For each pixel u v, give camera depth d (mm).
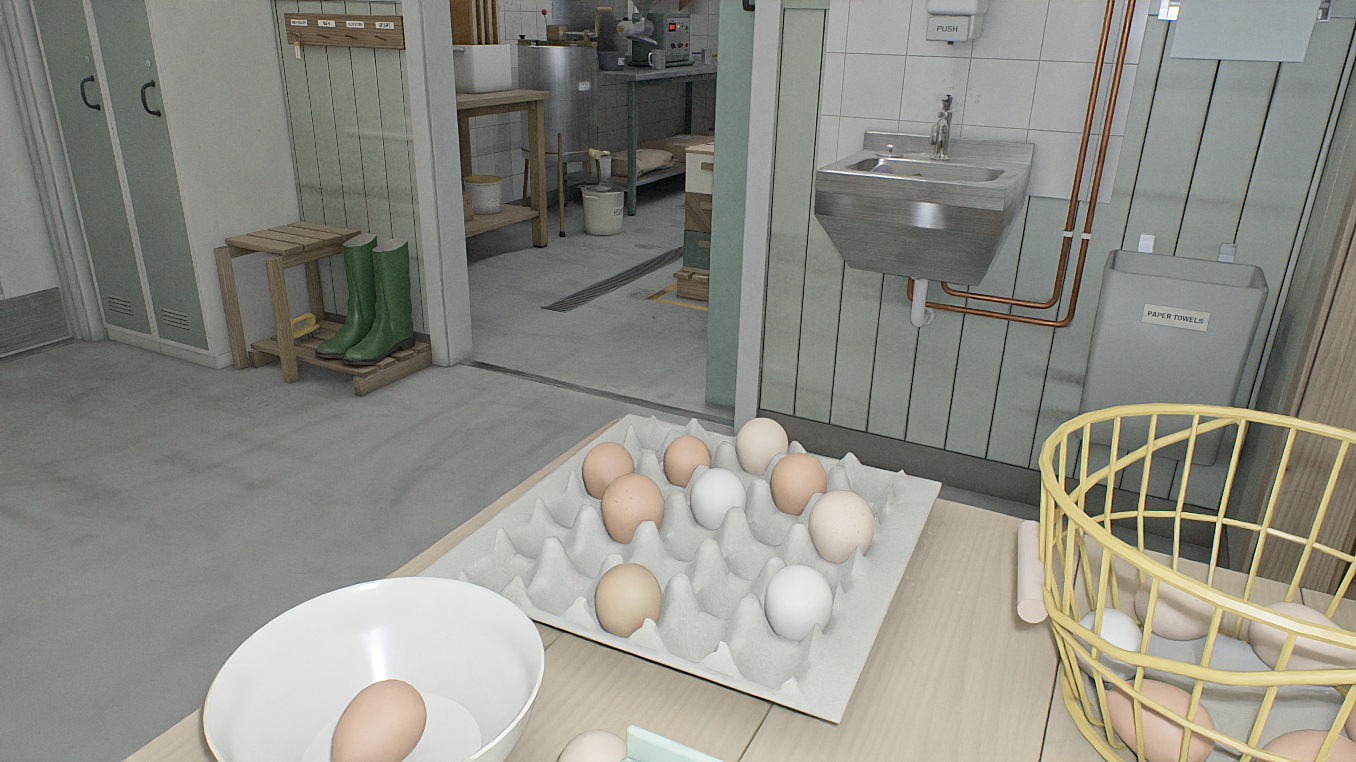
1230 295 1804
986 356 2303
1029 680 570
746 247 2503
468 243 4892
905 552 656
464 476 2462
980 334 2292
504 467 2515
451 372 3161
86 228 3228
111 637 1814
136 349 3314
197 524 2212
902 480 752
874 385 2474
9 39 2998
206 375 3095
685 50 6159
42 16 2954
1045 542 562
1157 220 2024
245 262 3159
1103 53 1940
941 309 2289
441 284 3097
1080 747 518
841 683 526
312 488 2386
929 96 2157
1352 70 1870
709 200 3861
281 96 3159
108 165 3047
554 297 4005
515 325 3642
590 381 3108
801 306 2503
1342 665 529
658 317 3770
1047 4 1981
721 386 2881
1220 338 1839
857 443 2553
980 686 564
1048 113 2049
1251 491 1879
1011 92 2071
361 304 3113
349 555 2099
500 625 536
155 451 2566
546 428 2753
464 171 4892
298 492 2365
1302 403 1577
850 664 542
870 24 2167
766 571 607
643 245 4922
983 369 2318
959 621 624
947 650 595
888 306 2383
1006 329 2260
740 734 522
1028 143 2079
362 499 2338
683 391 3041
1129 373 1946
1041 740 523
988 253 1914
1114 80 1947
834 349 2496
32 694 1661
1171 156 1971
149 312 3213
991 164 2087
